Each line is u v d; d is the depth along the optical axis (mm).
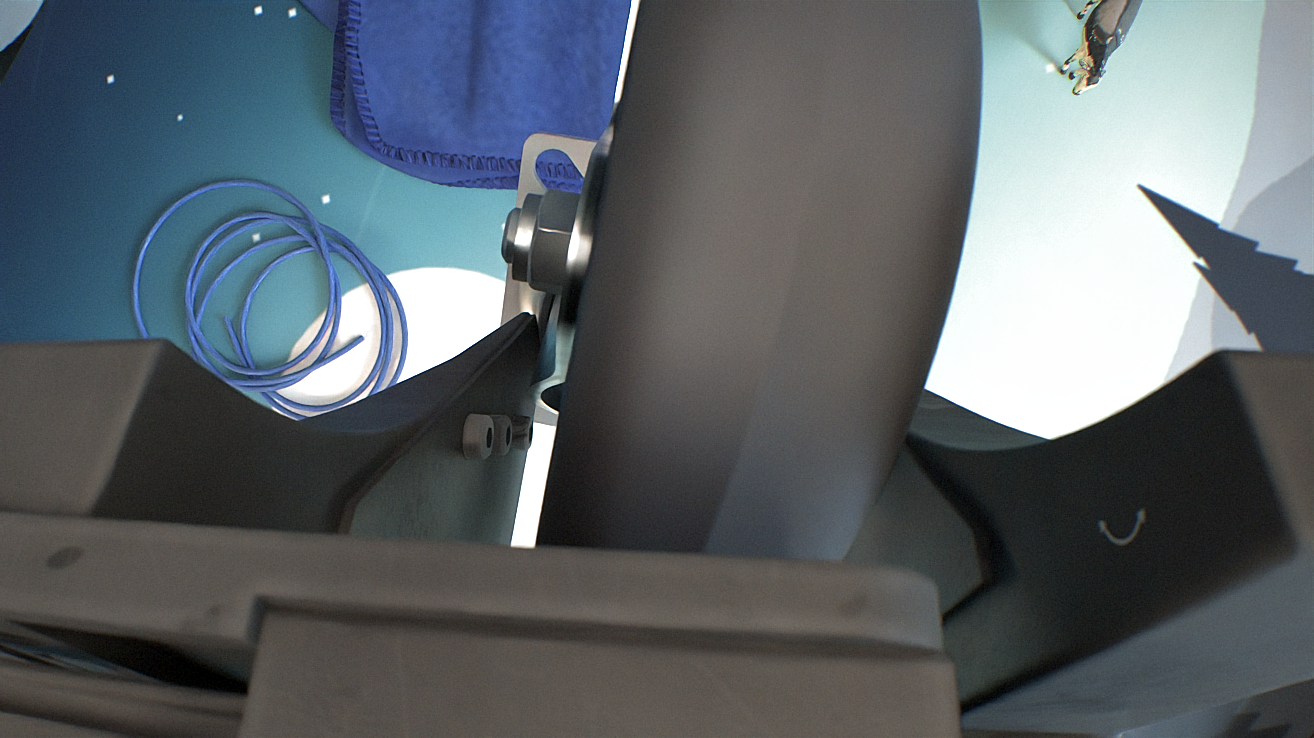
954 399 367
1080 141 347
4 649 54
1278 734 352
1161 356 349
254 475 55
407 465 83
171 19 409
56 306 432
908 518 74
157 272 421
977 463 60
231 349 418
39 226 430
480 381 109
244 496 53
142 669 51
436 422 91
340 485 69
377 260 403
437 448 93
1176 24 333
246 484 54
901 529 76
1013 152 353
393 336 403
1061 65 345
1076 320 355
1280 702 351
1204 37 332
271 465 57
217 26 405
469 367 111
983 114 353
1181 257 343
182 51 409
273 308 413
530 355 144
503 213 392
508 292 155
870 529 86
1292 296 335
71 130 422
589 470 52
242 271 414
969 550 59
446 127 381
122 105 417
